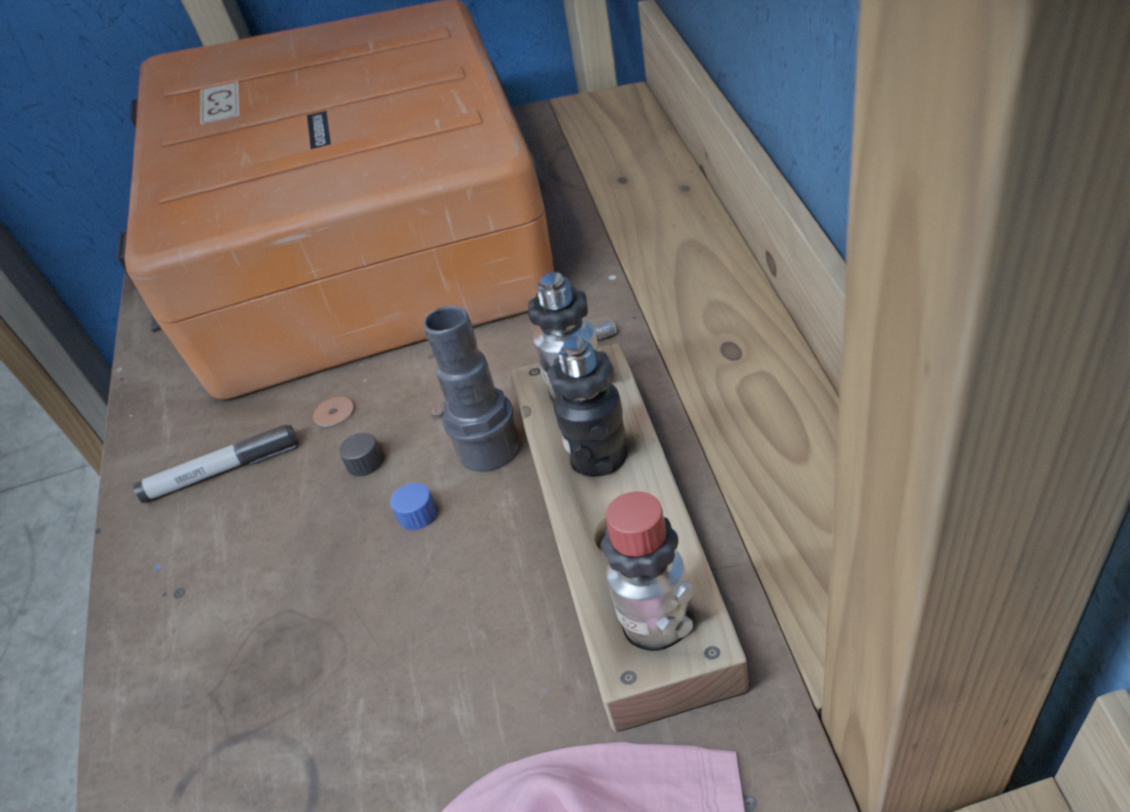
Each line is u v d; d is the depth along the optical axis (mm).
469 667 603
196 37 909
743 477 685
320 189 658
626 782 556
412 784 561
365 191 654
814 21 586
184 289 642
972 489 308
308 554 652
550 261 760
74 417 1122
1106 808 513
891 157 253
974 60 196
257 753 571
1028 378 271
